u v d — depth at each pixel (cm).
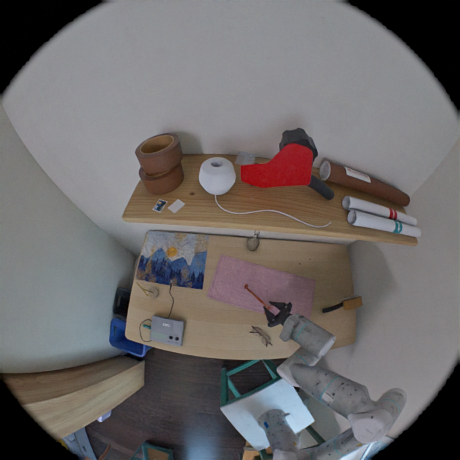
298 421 38.9
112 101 23.6
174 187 34.2
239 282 74.1
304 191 35.3
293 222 31.0
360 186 34.4
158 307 67.6
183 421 77.8
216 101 27.4
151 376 101.3
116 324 100.8
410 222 29.6
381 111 17.5
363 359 47.8
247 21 9.3
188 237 84.9
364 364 45.2
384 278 52.2
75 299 65.2
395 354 28.9
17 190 24.6
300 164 26.1
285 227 30.4
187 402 90.6
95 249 88.1
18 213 27.2
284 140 24.0
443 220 18.6
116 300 106.1
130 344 101.3
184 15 7.6
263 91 24.1
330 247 82.8
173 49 15.0
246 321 65.8
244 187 35.1
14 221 25.2
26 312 26.9
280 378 55.6
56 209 52.0
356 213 28.5
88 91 18.3
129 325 62.1
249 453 44.0
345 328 60.5
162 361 110.4
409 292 34.1
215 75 21.5
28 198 32.1
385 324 43.2
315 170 39.7
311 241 86.6
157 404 85.7
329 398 20.2
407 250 39.2
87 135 30.9
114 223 84.9
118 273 116.3
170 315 66.2
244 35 12.5
